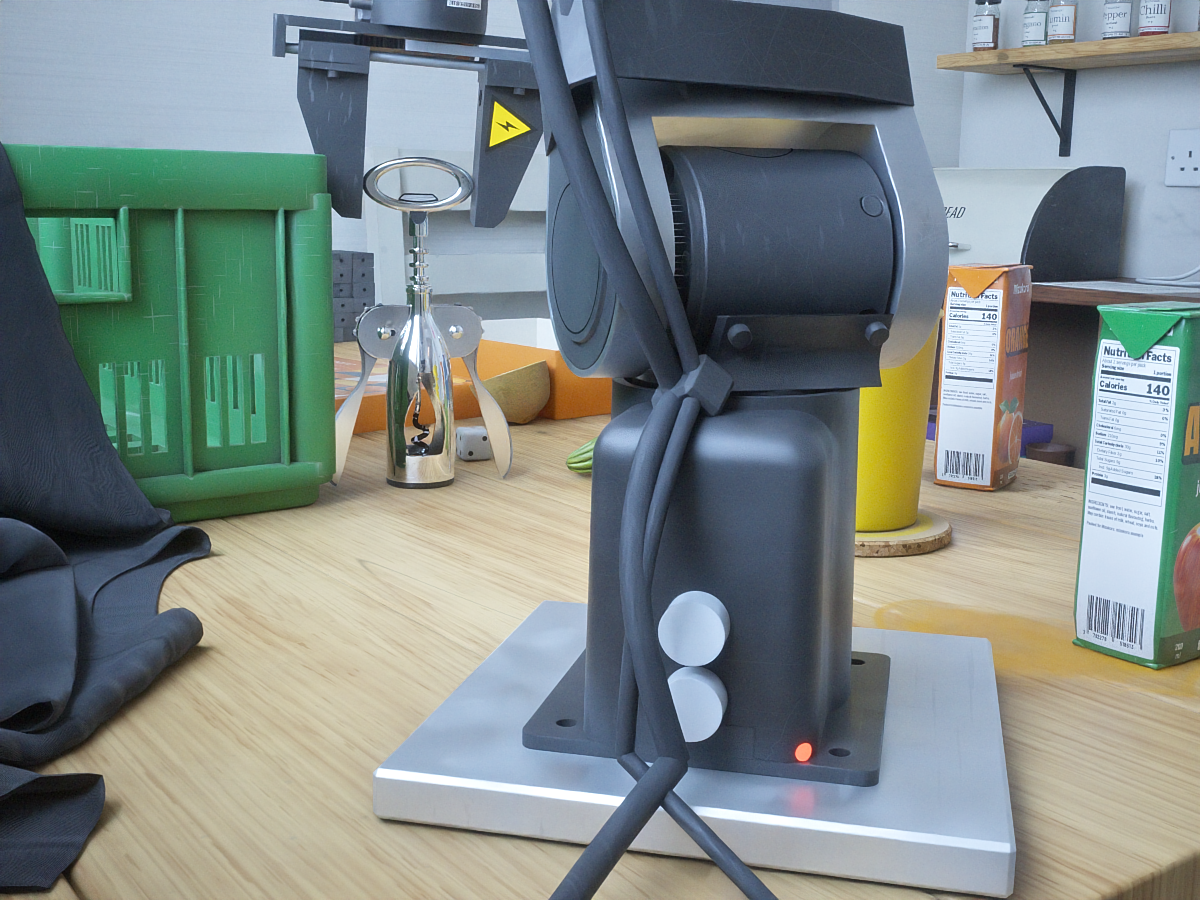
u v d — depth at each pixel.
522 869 0.316
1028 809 0.352
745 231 0.338
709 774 0.336
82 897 0.307
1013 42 2.333
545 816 0.327
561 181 0.366
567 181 0.357
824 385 0.353
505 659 0.417
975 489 0.743
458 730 0.361
